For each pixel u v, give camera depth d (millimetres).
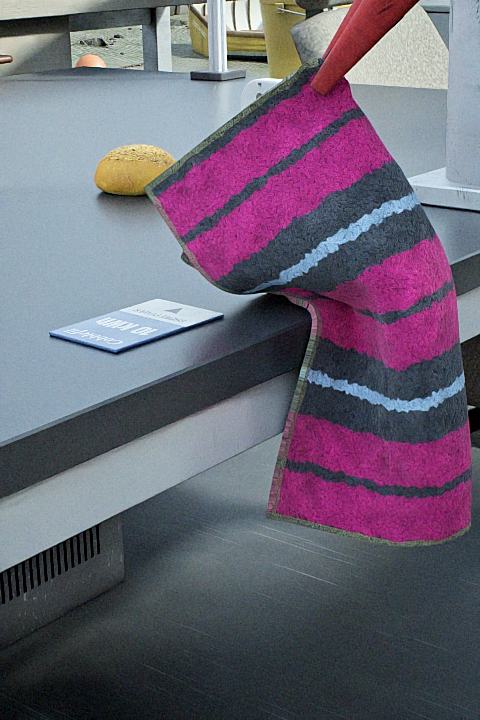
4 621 1358
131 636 1384
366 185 700
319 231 708
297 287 747
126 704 1262
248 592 1470
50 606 1409
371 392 754
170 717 1240
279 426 755
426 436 721
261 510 1676
